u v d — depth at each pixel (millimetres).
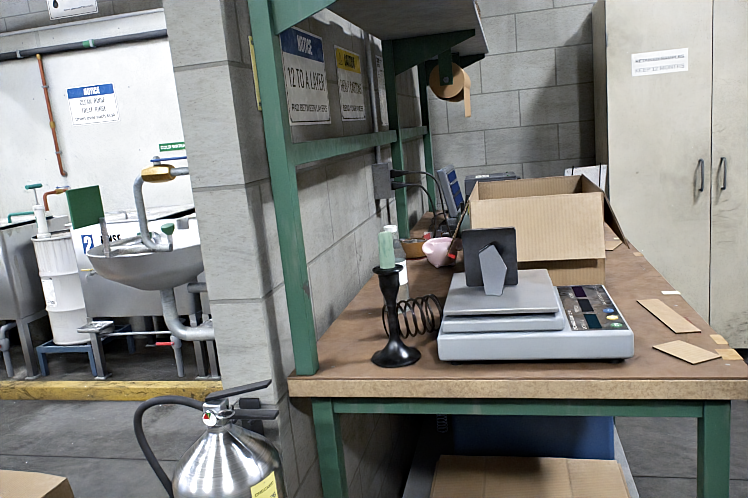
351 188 1693
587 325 1041
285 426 1137
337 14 1500
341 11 1467
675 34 2710
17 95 4025
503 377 1015
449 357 1066
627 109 2817
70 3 3808
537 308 1032
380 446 1873
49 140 4045
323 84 1478
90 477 2464
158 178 1090
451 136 3477
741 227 2819
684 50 2715
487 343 1046
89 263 3379
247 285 1057
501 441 1926
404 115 2621
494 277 1128
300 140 1301
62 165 4063
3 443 2840
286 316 1170
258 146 1082
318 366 1127
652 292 1383
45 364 3663
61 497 1506
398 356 1114
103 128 3940
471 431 1941
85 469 2531
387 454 1962
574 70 3264
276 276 1132
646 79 2774
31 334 4420
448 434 2154
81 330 3304
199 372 3387
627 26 2745
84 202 1074
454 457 1905
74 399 3257
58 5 3828
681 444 2283
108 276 1247
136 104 3854
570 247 1336
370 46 2028
